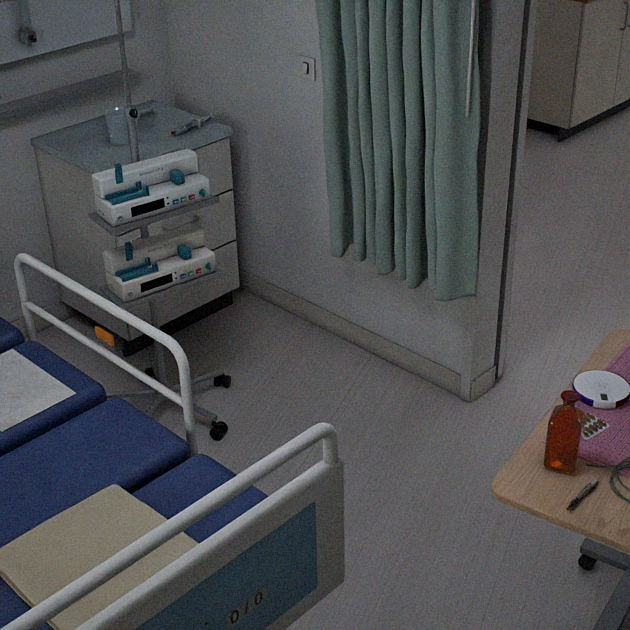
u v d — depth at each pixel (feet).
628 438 7.613
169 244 11.219
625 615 9.339
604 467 7.341
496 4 10.146
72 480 8.181
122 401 9.124
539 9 19.338
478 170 11.136
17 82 12.781
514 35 10.558
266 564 7.070
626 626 9.578
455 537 10.647
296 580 7.434
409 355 13.173
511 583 10.074
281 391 12.990
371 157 11.572
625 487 7.139
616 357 8.558
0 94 12.667
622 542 6.684
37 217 13.710
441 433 12.176
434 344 12.822
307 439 6.958
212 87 14.000
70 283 9.405
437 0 9.748
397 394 12.885
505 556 10.396
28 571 7.232
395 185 11.368
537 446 7.567
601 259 15.907
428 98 10.475
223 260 14.183
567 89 19.580
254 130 13.715
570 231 16.772
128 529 7.585
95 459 8.406
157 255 11.183
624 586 9.633
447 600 9.899
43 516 7.820
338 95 11.486
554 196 17.977
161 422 12.472
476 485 11.351
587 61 19.407
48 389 9.291
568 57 19.294
